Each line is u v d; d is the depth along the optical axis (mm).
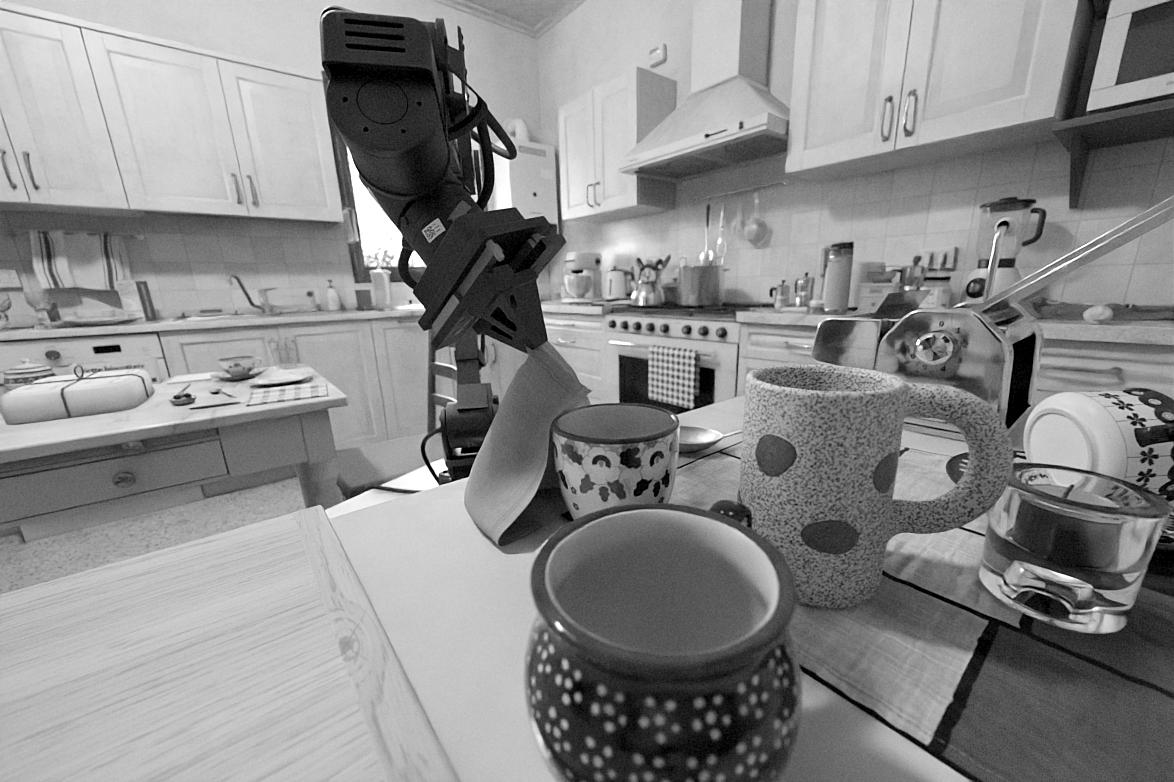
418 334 2817
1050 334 1196
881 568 243
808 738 171
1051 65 1303
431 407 1809
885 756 164
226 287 2630
